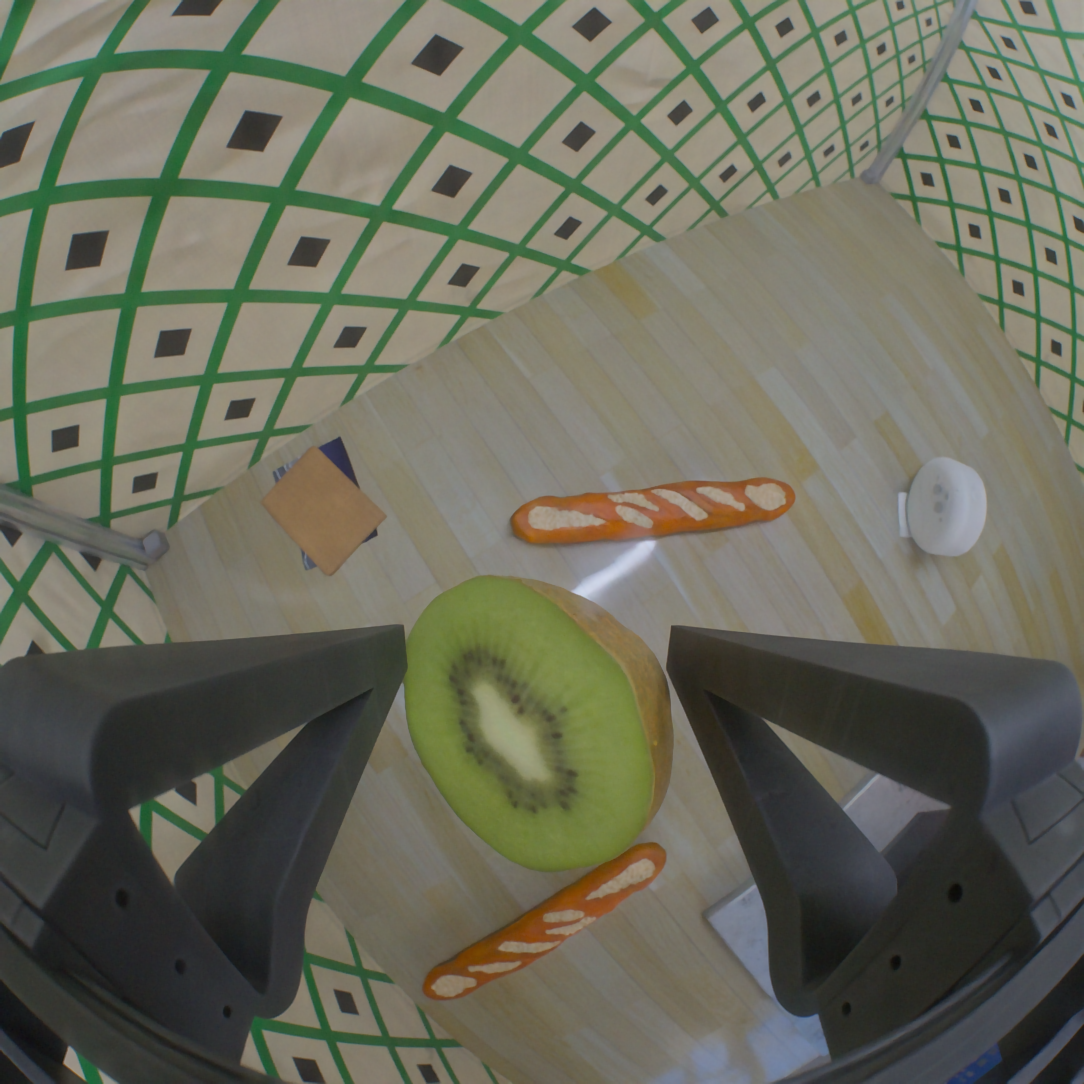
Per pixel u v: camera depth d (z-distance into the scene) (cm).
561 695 8.6
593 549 43.4
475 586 9.7
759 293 49.6
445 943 35.9
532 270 44.0
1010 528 45.0
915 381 48.3
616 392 46.4
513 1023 33.9
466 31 18.3
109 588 34.7
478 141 27.0
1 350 15.9
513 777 9.2
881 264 52.1
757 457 45.5
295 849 5.8
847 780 39.4
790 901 5.2
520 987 35.0
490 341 47.3
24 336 16.9
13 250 12.1
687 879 37.6
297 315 32.3
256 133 18.0
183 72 11.7
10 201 9.5
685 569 43.2
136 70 9.4
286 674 5.9
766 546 43.8
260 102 16.4
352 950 33.9
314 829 6.3
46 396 21.4
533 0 17.5
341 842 37.7
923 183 48.8
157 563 42.2
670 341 47.8
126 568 38.9
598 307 48.4
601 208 40.3
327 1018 23.8
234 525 43.1
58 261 15.4
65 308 18.1
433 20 16.7
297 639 7.3
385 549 43.0
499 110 25.3
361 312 36.3
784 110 35.8
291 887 5.4
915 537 42.2
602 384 46.6
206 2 8.2
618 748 8.0
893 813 37.0
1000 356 50.5
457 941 36.0
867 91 34.8
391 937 35.9
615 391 46.4
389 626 9.9
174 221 19.4
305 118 19.0
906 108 39.5
